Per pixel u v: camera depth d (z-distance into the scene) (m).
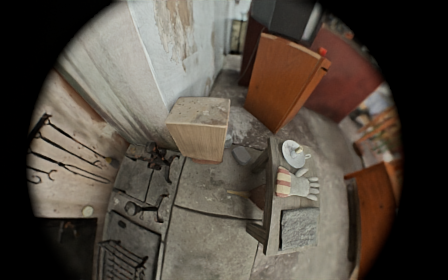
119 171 0.627
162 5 0.094
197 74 0.529
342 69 0.391
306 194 0.311
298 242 0.249
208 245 0.477
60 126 0.178
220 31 0.667
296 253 0.421
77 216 0.269
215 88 0.997
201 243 0.481
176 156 0.625
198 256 0.446
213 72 0.909
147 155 0.681
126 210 0.259
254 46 0.583
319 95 0.756
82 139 0.308
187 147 0.435
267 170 0.447
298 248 0.243
